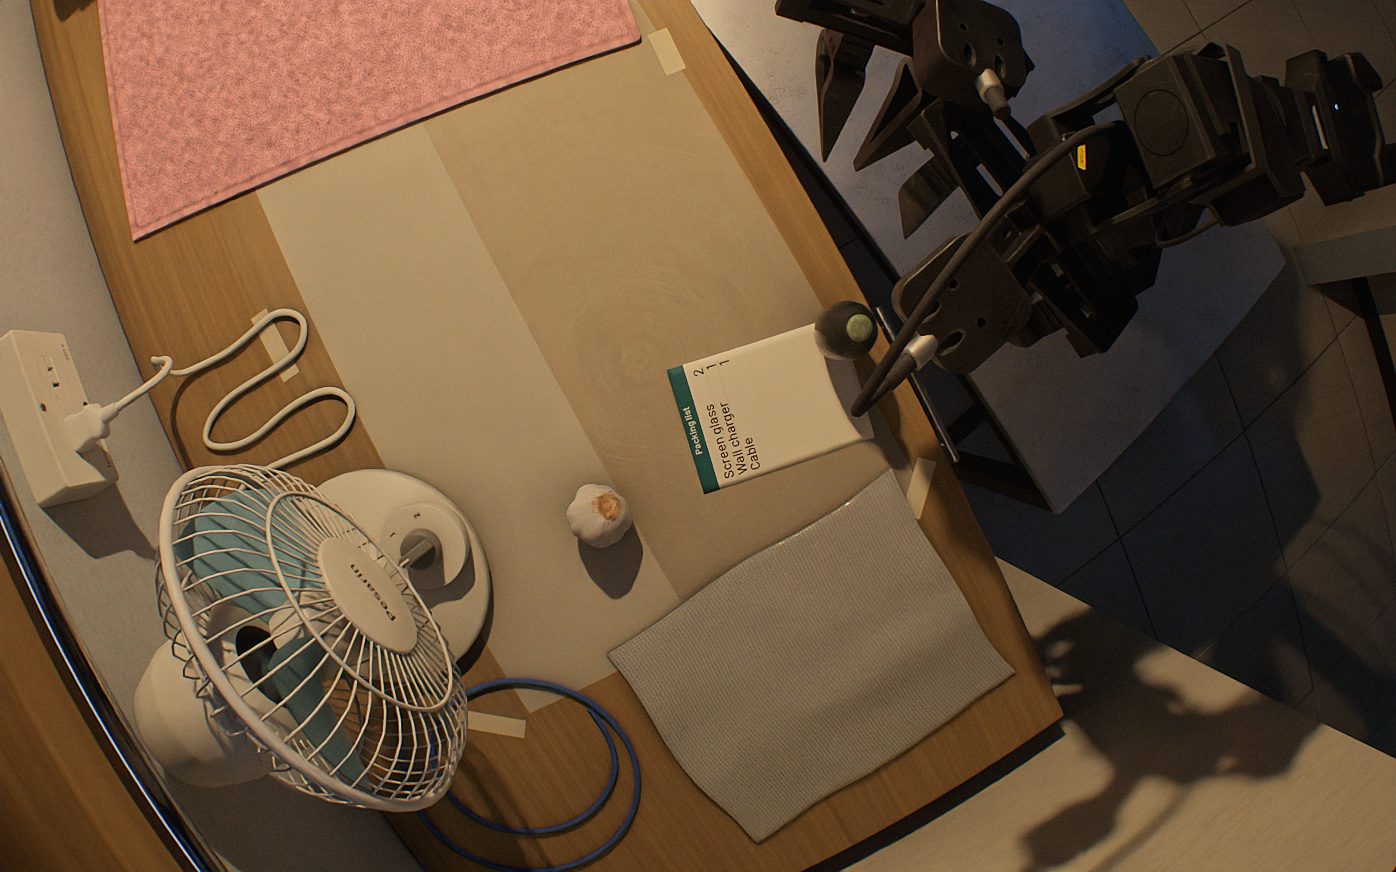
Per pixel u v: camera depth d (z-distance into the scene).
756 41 0.871
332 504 0.502
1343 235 1.316
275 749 0.322
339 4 0.707
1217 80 0.281
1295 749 0.425
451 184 0.695
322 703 0.342
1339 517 1.441
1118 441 0.828
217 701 0.363
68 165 0.709
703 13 0.875
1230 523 1.450
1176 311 0.840
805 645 0.653
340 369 0.682
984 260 0.325
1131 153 0.319
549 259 0.689
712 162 0.694
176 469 0.673
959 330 0.327
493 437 0.676
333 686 0.352
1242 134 0.277
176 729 0.384
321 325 0.686
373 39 0.704
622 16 0.702
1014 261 0.327
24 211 0.599
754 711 0.646
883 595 0.657
